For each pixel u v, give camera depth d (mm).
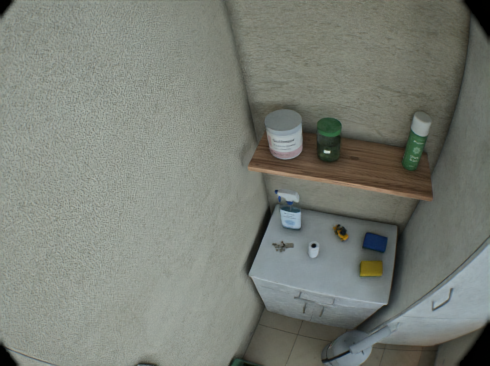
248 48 729
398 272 963
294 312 1431
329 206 1160
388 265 948
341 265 1012
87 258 378
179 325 688
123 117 416
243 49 738
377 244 999
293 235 1162
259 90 840
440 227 605
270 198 1291
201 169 687
